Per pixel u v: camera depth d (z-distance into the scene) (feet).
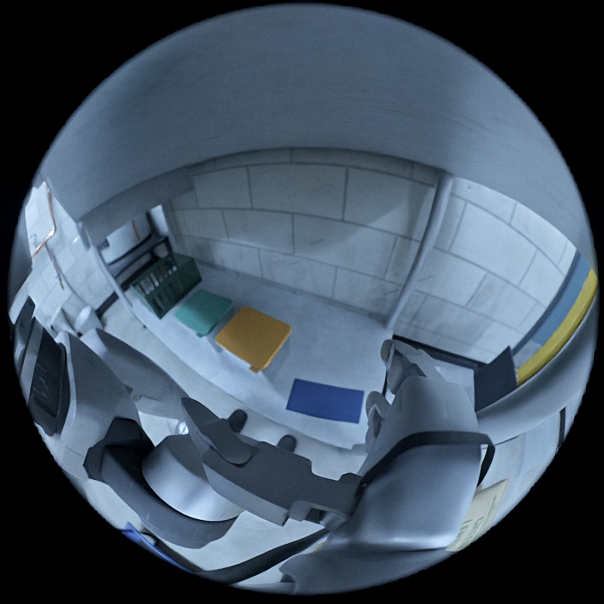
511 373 1.093
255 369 1.584
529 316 1.245
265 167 1.875
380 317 2.720
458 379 1.960
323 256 2.454
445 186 1.057
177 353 2.156
